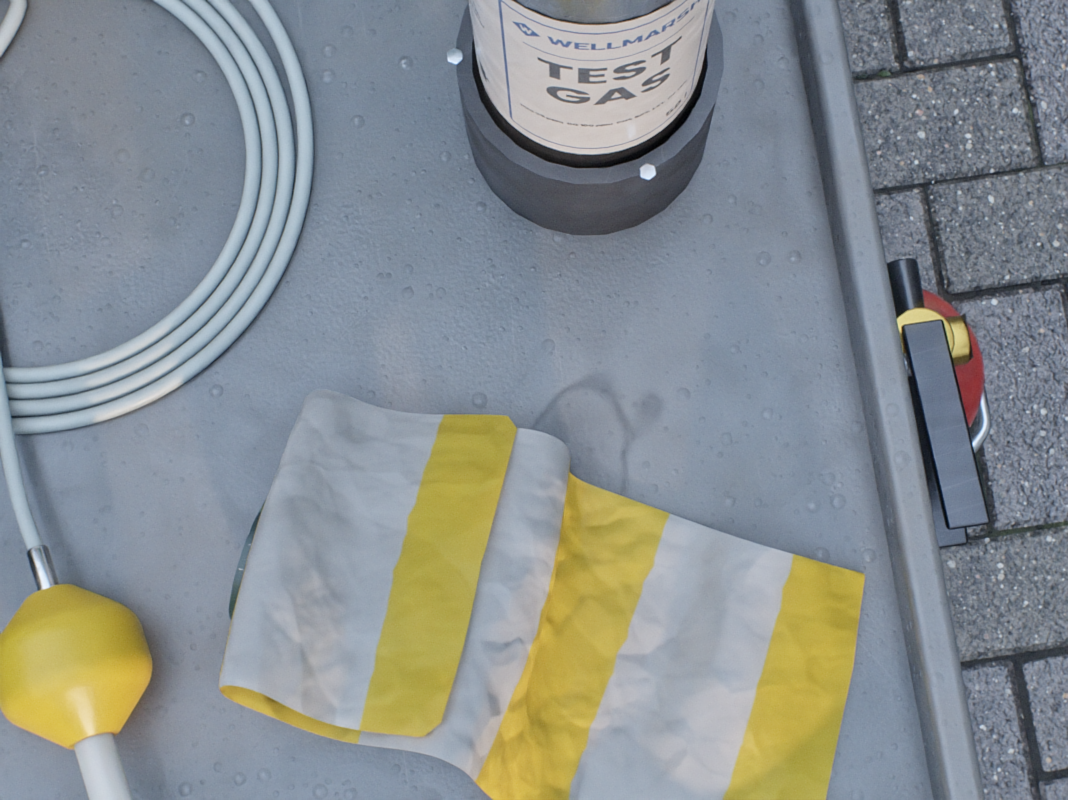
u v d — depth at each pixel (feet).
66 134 2.360
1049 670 5.020
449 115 2.352
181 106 2.362
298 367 2.307
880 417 2.202
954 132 5.248
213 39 2.354
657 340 2.302
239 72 2.352
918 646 2.165
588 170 2.100
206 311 2.300
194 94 2.364
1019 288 5.188
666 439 2.283
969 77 5.271
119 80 2.369
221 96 2.363
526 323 2.309
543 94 1.899
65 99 2.367
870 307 2.219
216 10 2.381
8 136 2.361
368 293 2.319
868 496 2.266
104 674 2.100
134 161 2.352
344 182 2.342
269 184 2.323
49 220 2.343
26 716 2.107
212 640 2.257
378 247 2.328
